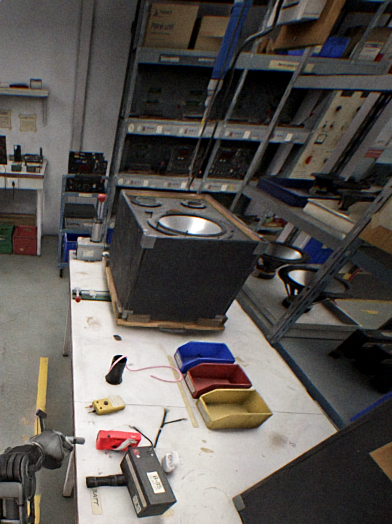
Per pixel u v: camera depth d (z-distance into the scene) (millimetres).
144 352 1076
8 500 510
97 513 665
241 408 900
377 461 404
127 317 1082
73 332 1143
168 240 879
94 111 3063
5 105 3047
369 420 415
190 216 1063
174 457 715
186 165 3041
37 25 2632
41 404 1936
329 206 1093
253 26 2602
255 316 1260
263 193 1283
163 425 841
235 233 972
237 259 917
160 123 2738
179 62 2437
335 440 461
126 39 2680
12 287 3000
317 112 2733
